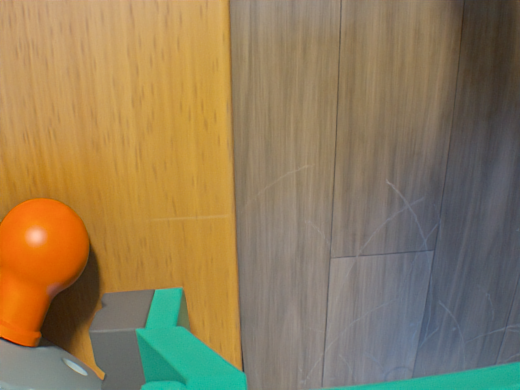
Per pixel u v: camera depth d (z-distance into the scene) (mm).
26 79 99
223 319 126
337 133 942
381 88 915
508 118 960
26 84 99
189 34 99
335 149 954
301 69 888
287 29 858
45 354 101
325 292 1081
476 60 908
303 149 948
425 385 61
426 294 1110
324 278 1066
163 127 106
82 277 118
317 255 1042
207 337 128
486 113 952
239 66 876
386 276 1080
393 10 860
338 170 971
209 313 125
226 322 127
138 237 115
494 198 1029
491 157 991
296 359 1149
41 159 106
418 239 1050
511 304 1151
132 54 99
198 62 101
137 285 120
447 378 62
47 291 100
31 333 100
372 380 1201
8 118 101
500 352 1212
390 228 1033
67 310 122
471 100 939
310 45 873
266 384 1173
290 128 930
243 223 998
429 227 1041
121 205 112
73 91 101
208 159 109
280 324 1104
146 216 113
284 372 1162
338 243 1036
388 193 1001
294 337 1123
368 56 889
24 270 97
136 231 115
